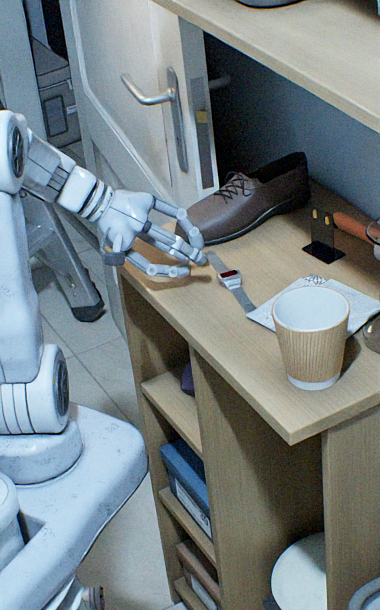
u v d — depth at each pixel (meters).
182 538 2.349
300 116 2.048
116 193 1.731
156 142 2.250
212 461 1.910
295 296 1.597
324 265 1.828
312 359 1.549
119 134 2.547
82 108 2.841
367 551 1.757
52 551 1.422
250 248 1.889
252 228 1.929
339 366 1.584
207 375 1.812
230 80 2.030
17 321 1.392
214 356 1.676
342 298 1.567
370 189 1.930
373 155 1.882
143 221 1.712
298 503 2.071
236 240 1.913
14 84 3.809
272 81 2.091
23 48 3.761
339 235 1.892
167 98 1.998
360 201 1.973
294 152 1.971
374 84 1.286
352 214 1.939
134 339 2.038
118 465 1.530
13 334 1.397
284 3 1.494
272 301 1.763
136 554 2.572
